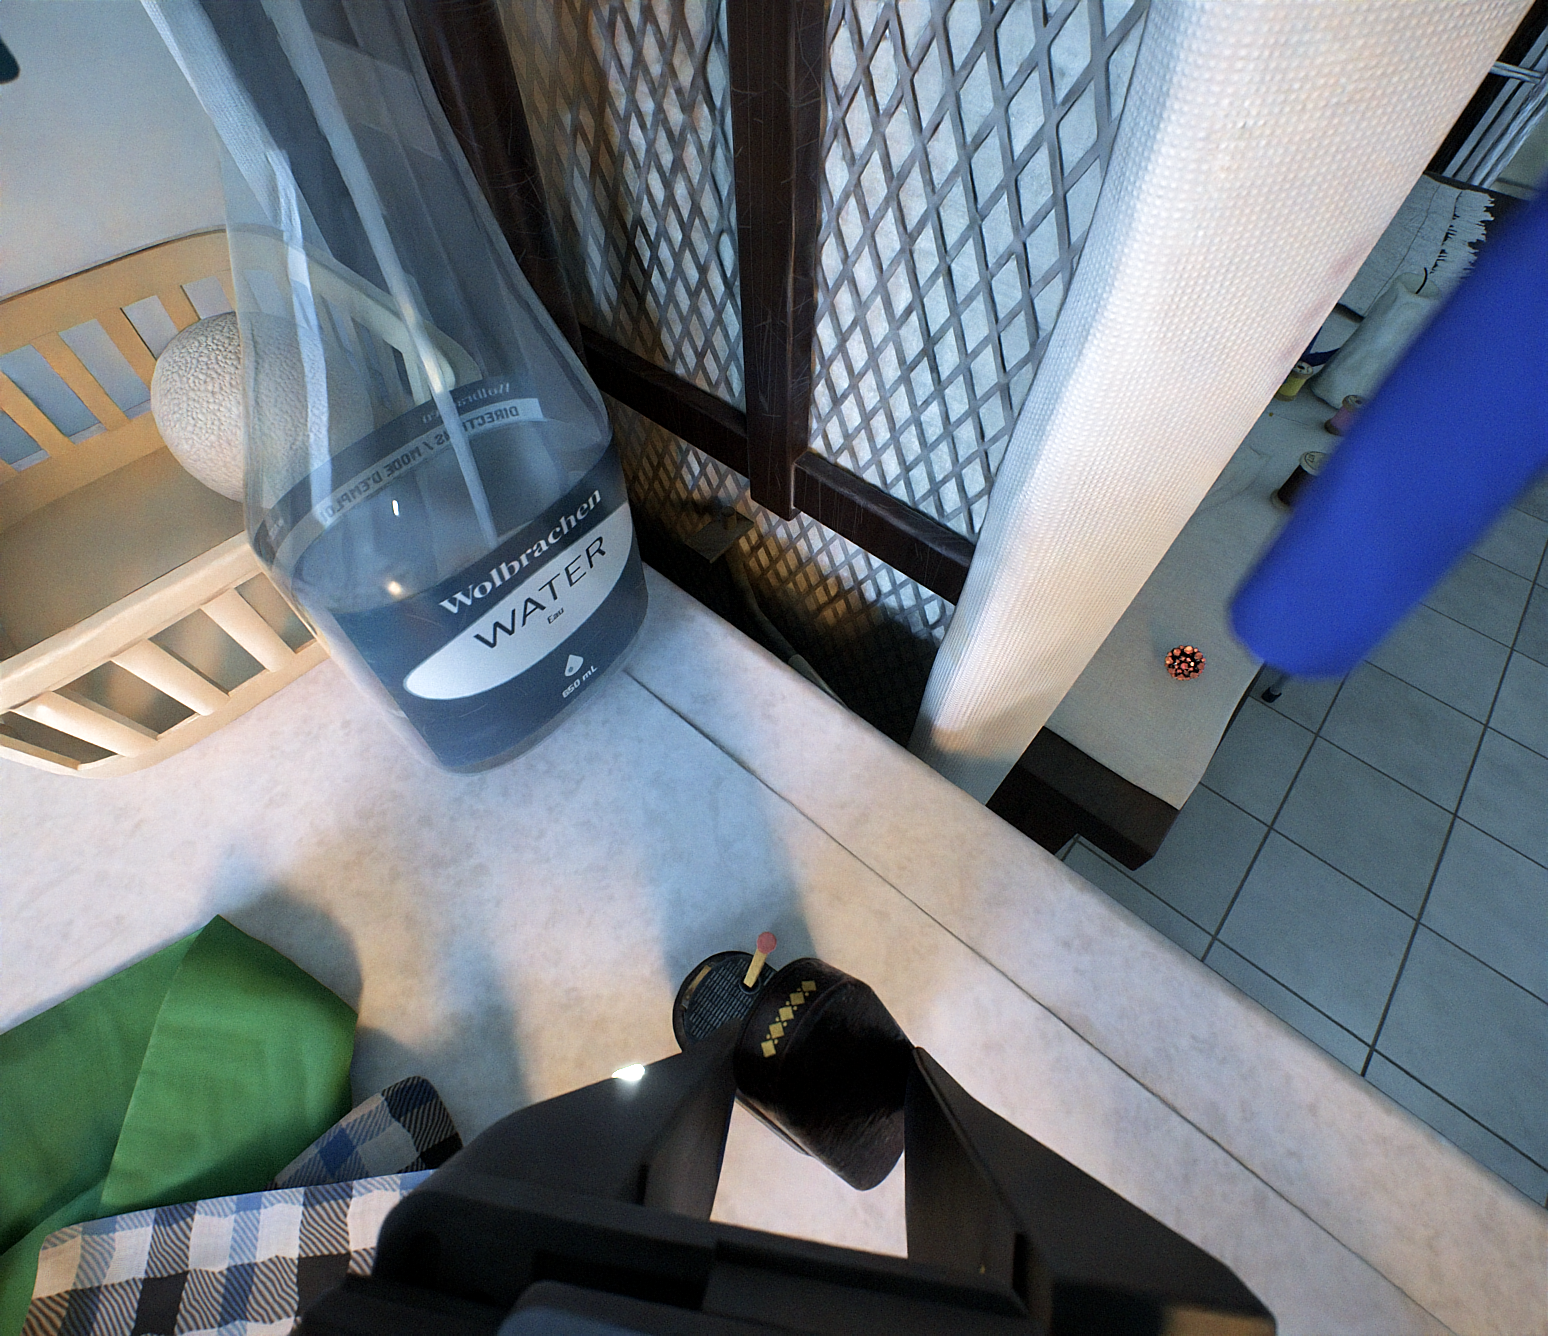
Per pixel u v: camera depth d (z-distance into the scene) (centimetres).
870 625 32.3
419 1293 6.2
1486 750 134.5
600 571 21.4
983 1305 6.2
